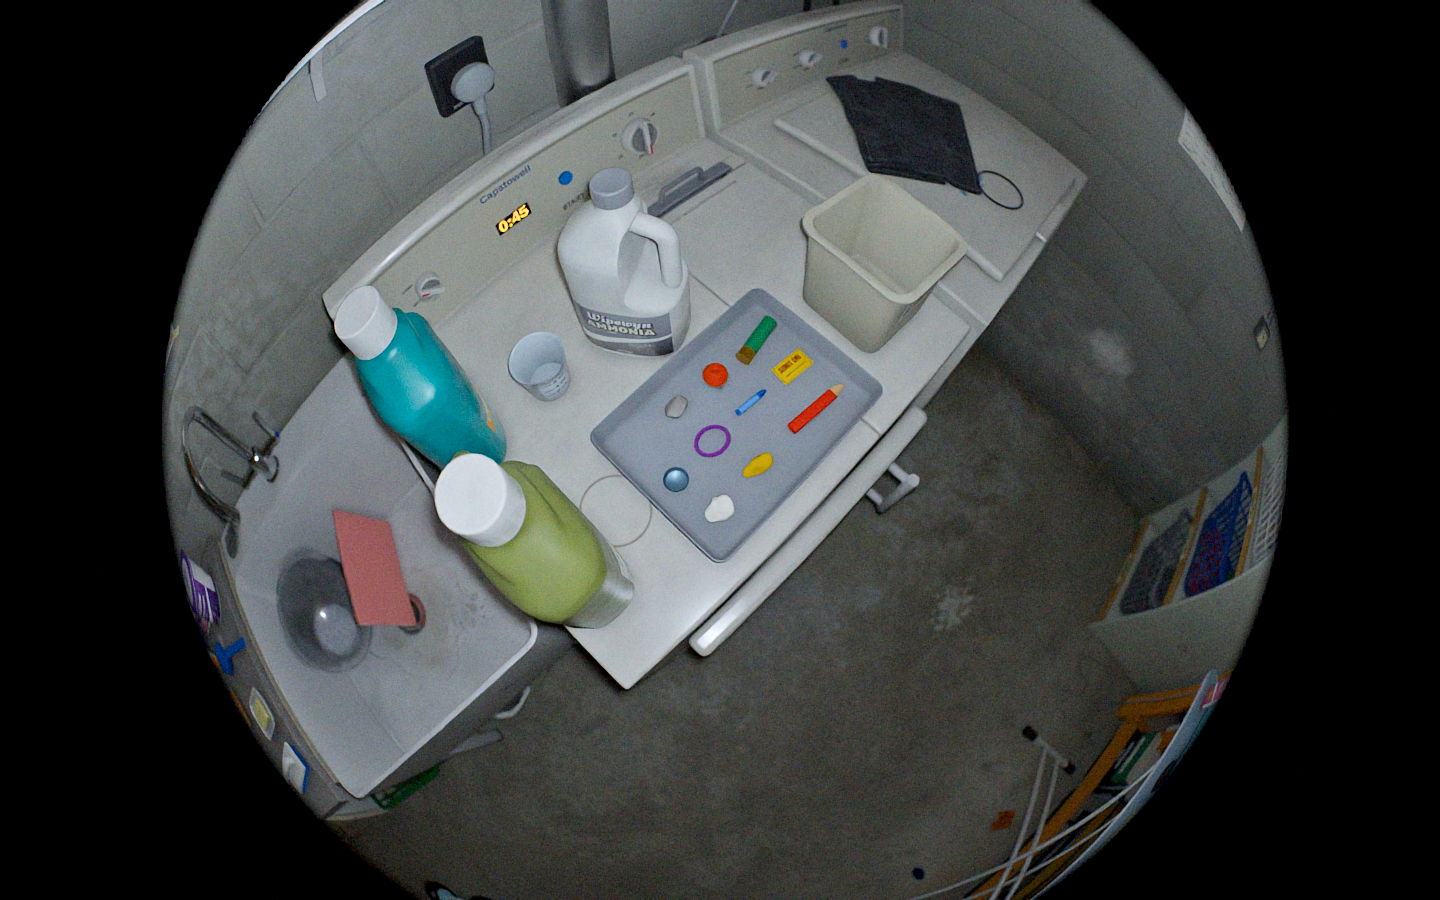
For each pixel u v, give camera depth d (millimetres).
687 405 709
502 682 680
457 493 366
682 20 827
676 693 1402
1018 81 939
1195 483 1220
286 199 485
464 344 740
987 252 797
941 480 1638
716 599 626
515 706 1171
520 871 1115
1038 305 1463
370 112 515
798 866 1182
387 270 616
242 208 392
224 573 610
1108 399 1436
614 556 528
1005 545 1563
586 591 435
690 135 875
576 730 1346
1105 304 1226
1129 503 1599
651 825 1238
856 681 1419
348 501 874
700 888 1143
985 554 1553
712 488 671
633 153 817
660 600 624
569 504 462
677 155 883
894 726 1364
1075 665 1402
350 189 595
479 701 655
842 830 1234
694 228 818
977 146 909
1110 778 1023
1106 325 1270
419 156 668
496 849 1144
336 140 497
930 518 1595
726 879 1161
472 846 1133
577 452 686
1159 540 1370
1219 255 709
